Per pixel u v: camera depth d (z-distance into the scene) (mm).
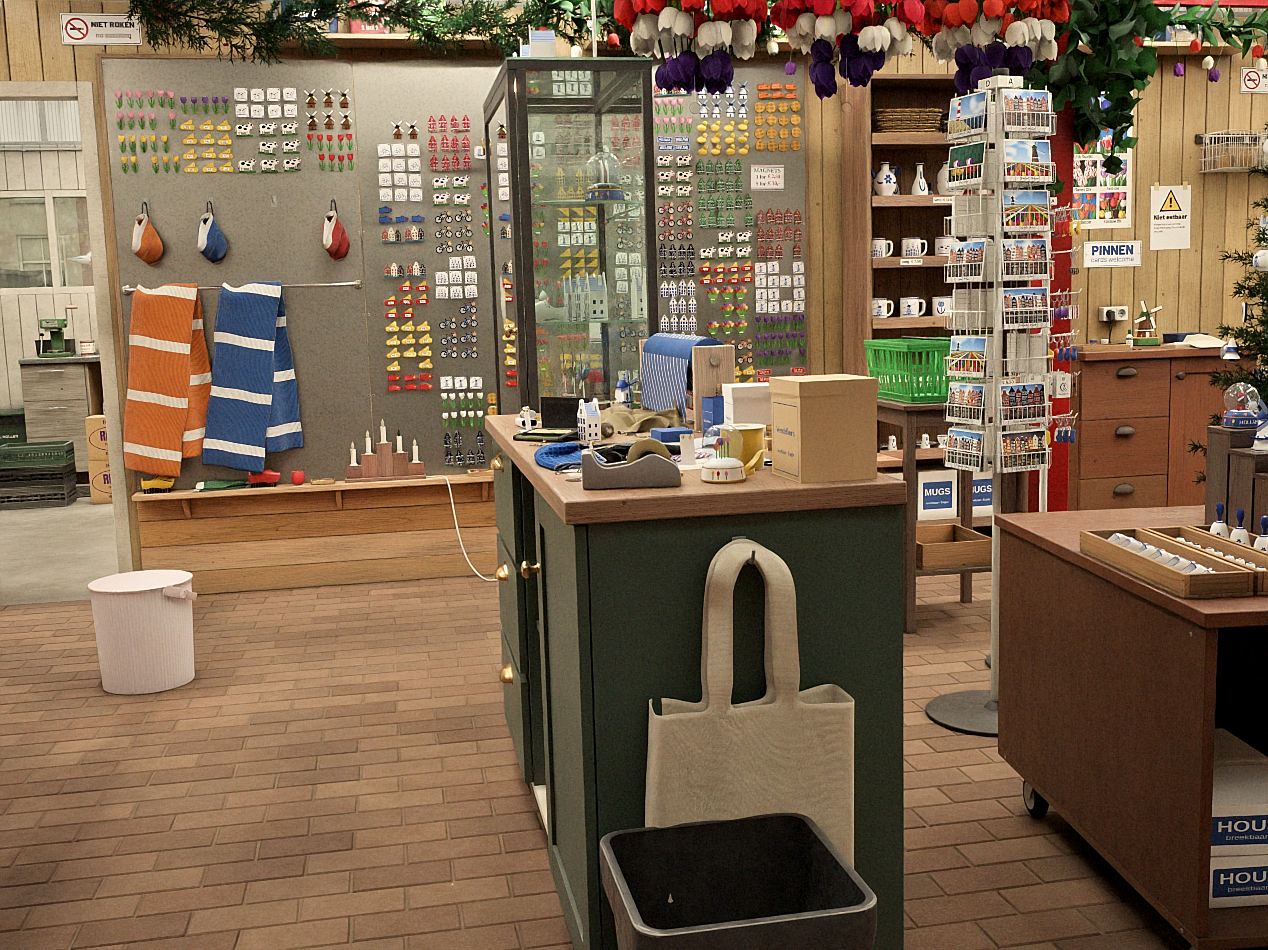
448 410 5459
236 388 5181
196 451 5191
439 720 3636
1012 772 3116
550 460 2173
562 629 2088
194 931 2437
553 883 2594
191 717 3730
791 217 5635
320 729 3588
